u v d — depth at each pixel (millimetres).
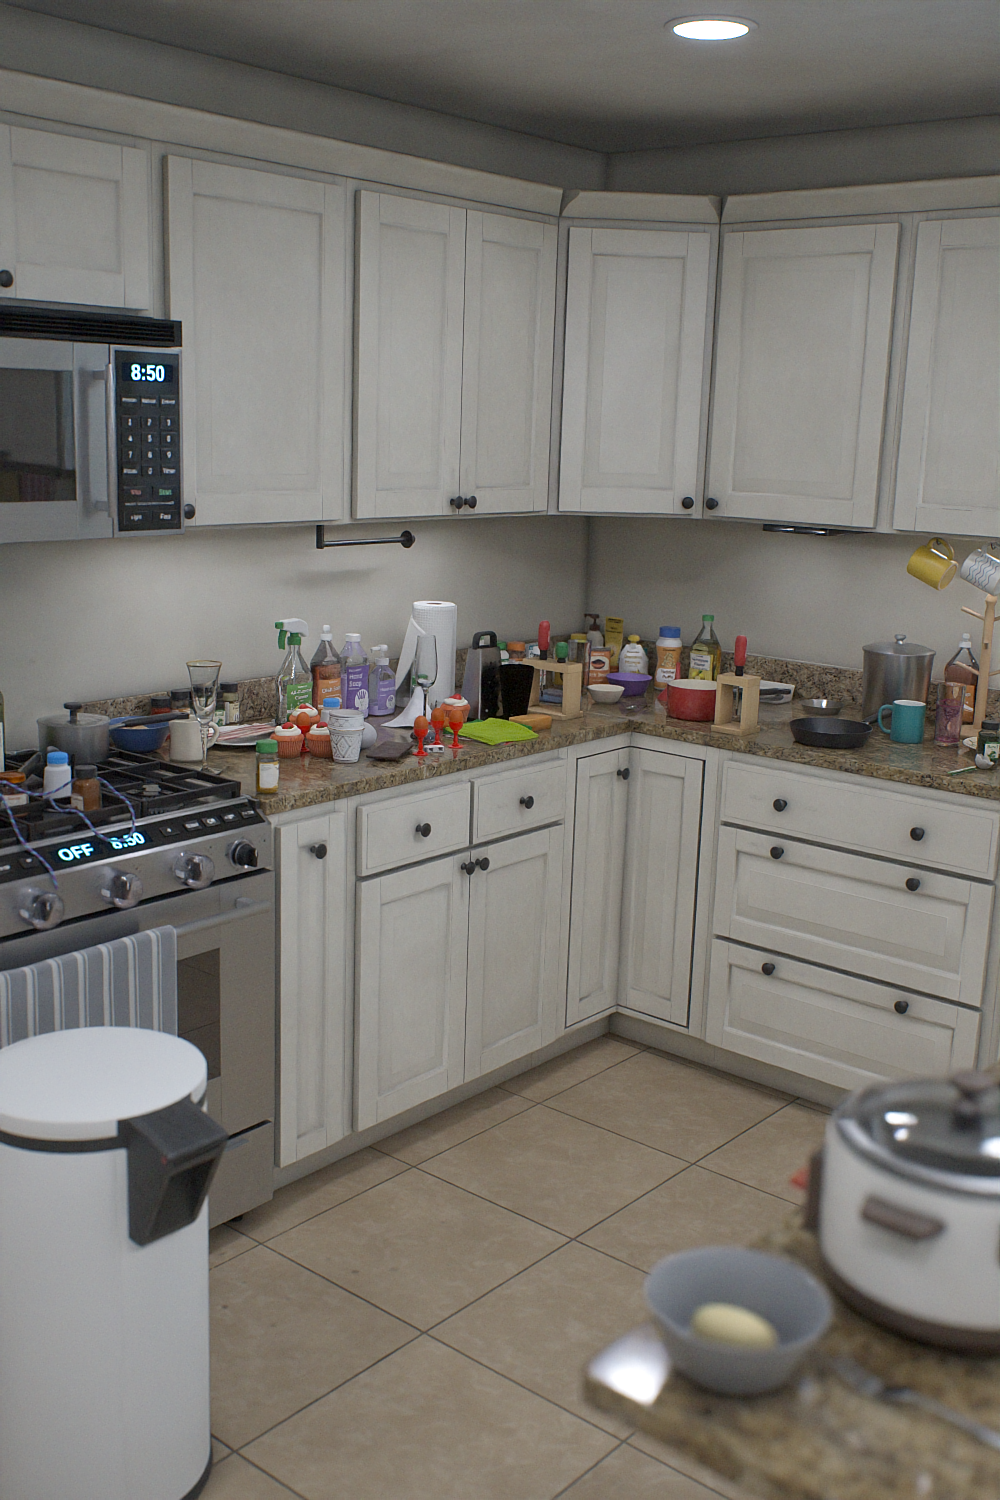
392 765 3385
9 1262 2228
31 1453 2282
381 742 3617
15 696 3314
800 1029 3774
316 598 3944
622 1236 3222
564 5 2913
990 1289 1256
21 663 3312
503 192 3747
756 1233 3251
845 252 3757
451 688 3996
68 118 2834
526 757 3678
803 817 3679
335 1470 2483
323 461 3441
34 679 3343
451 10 2975
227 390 3204
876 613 4196
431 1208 3310
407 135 3923
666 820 3972
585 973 4033
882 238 3688
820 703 4222
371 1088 3411
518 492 3977
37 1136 2164
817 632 4321
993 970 3444
